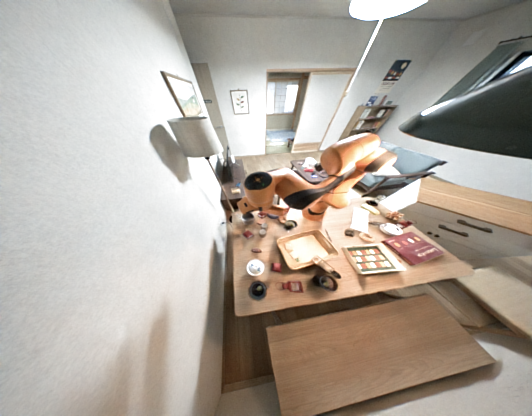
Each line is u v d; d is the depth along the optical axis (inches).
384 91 100.75
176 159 27.94
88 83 13.10
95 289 10.65
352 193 84.75
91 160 12.09
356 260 28.39
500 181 71.68
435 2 58.06
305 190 11.16
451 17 70.91
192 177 34.65
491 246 36.16
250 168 117.22
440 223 40.14
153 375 14.11
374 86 96.84
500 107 6.51
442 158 90.81
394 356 24.13
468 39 72.62
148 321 14.70
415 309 29.20
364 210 39.59
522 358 25.71
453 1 57.77
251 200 13.03
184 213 27.03
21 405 6.82
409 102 102.20
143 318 14.19
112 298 11.70
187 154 27.37
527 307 28.24
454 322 27.43
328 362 23.79
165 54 32.32
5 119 7.95
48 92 10.07
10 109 8.20
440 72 84.80
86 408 8.99
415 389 23.09
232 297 43.06
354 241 32.23
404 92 103.41
